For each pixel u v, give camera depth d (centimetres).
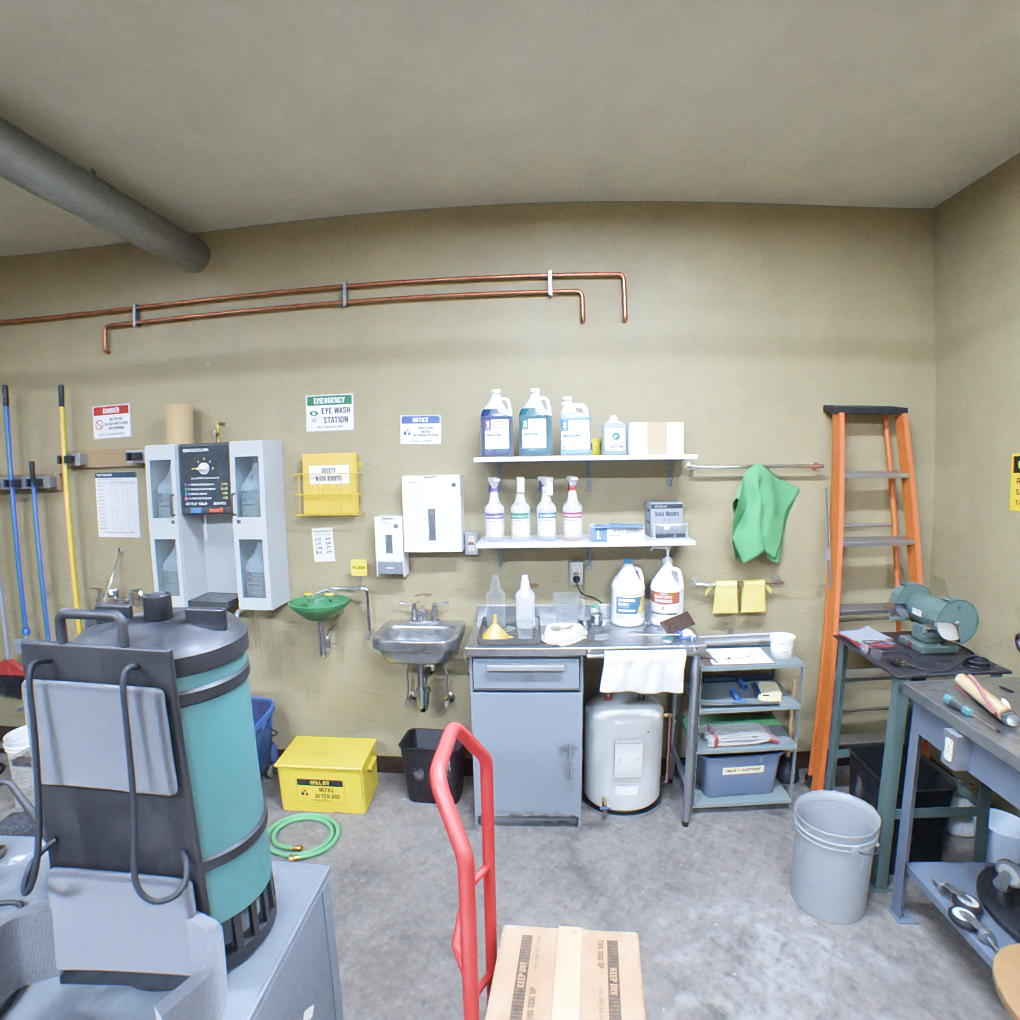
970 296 242.1
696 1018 155.5
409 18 146.6
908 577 280.1
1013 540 221.7
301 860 231.0
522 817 259.9
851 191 250.4
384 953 182.6
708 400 280.2
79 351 300.2
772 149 217.1
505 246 280.6
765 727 269.8
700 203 272.2
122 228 228.3
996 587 231.3
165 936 72.3
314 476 289.3
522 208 278.4
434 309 285.5
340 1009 107.6
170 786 70.3
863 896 186.3
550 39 156.5
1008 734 145.5
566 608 287.6
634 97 185.8
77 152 202.6
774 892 203.8
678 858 228.8
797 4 141.4
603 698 277.3
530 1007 93.7
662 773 297.0
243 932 86.3
